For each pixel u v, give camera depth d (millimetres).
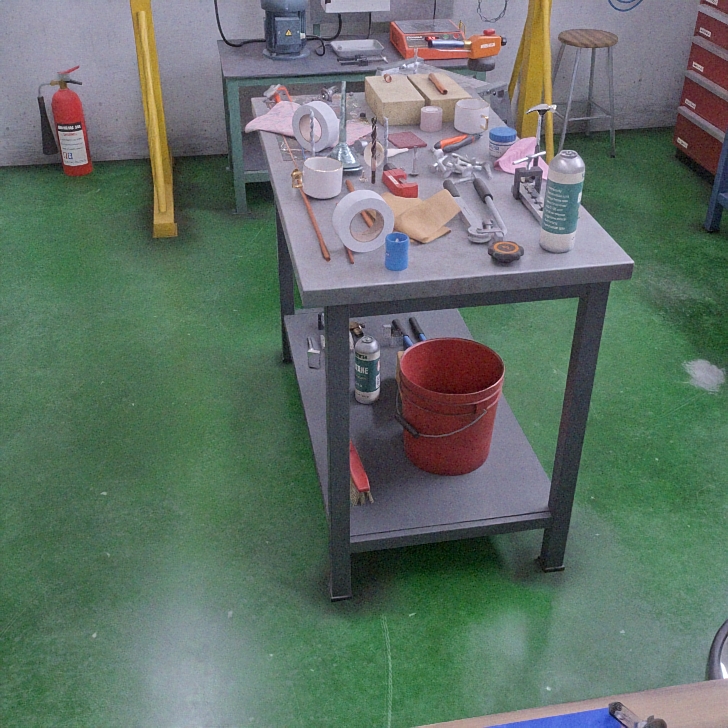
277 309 3353
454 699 1975
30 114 4375
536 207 1966
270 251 3743
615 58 4760
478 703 1968
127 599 2202
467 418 2203
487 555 2329
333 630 2127
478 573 2278
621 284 3528
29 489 2527
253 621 2148
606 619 2161
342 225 1779
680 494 2527
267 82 3764
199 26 4301
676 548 2356
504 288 1778
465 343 2360
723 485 2560
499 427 2477
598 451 2680
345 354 1826
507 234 1901
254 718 1934
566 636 2118
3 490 2523
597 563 2309
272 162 2226
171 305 3372
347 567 2149
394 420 2500
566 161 1739
